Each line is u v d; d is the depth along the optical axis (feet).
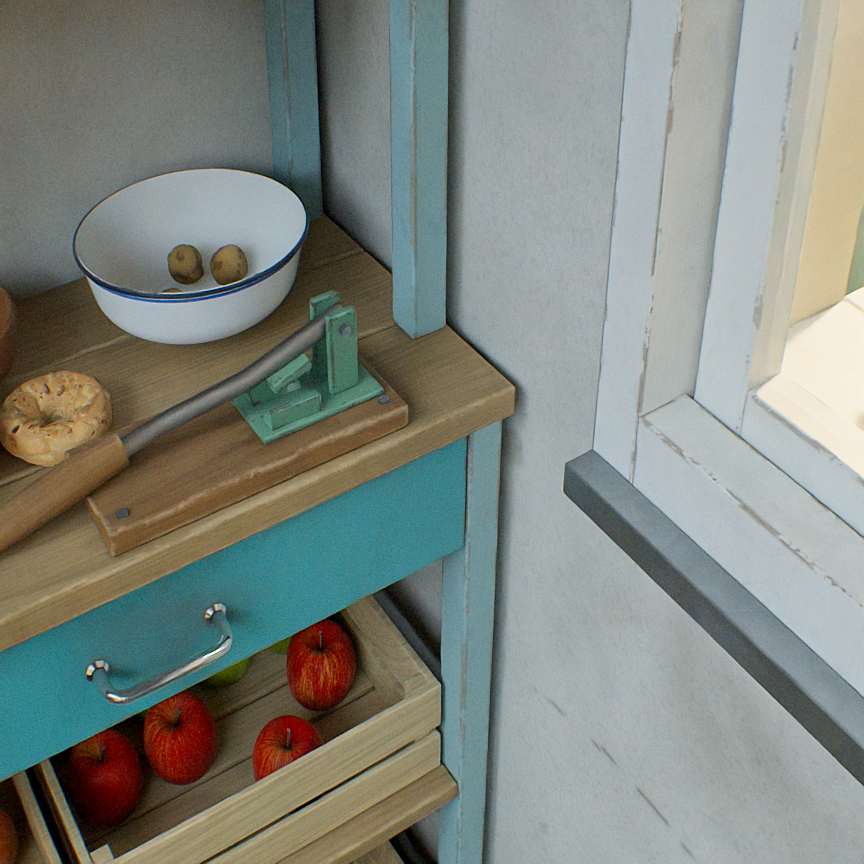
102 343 3.165
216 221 3.467
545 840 3.718
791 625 2.414
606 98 2.457
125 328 3.035
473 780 3.780
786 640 2.389
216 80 3.425
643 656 2.933
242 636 2.872
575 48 2.498
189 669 2.644
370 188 3.511
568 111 2.583
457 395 2.979
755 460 2.561
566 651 3.265
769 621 2.431
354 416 2.809
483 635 3.457
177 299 2.904
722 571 2.546
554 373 2.930
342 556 2.956
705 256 2.572
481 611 3.400
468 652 3.451
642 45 2.317
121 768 3.498
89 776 3.461
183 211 3.448
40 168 3.221
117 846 3.523
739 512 2.464
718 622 2.474
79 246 3.117
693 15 2.223
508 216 2.911
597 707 3.201
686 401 2.726
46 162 3.224
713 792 2.824
